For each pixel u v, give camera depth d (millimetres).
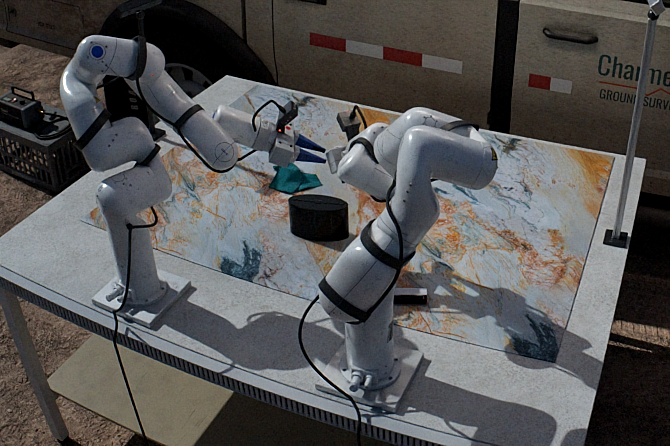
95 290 1576
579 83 2644
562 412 1431
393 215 1268
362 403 1403
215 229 1874
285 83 2970
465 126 1416
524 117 2751
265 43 2912
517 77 2693
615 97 2628
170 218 1886
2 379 2024
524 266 1881
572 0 2574
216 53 3027
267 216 1961
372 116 2557
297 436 1850
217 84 2660
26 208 2922
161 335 1487
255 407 1923
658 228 3368
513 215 2092
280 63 2934
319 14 2810
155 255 1738
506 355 1579
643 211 2746
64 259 1654
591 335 1660
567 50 2616
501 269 1862
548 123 2737
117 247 1492
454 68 2741
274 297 1669
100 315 1507
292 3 2824
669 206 2759
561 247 1969
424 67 2770
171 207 1932
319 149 1811
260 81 2954
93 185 1970
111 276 1634
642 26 2517
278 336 1550
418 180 1231
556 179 2289
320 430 1883
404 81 2813
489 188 2211
